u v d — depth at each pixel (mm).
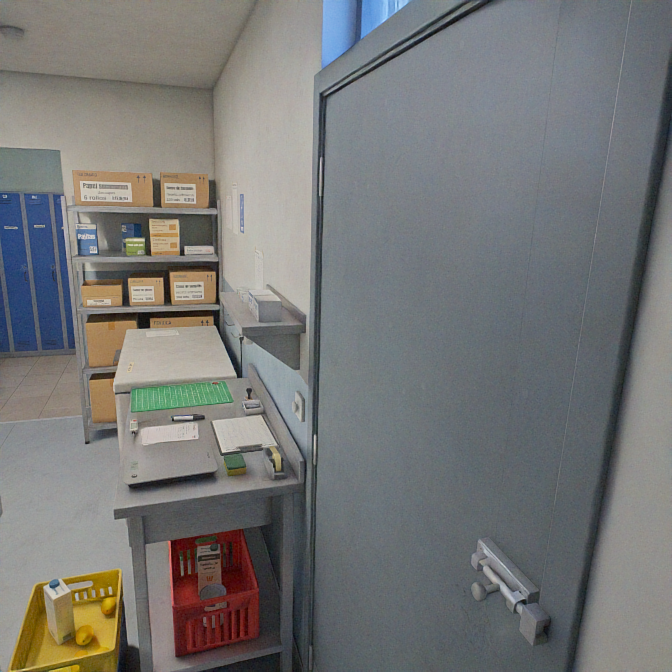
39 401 4607
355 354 1248
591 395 534
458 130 773
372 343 1141
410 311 956
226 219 3554
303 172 1603
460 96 764
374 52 1013
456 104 775
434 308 870
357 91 1151
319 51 1388
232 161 3125
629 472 510
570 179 568
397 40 916
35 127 3684
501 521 720
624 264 488
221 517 1771
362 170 1146
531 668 648
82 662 1666
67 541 2772
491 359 723
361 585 1290
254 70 2296
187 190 3689
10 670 1604
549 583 609
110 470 3495
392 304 1030
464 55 749
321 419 1560
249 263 2701
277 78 1876
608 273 506
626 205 482
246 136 2590
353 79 1165
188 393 2505
